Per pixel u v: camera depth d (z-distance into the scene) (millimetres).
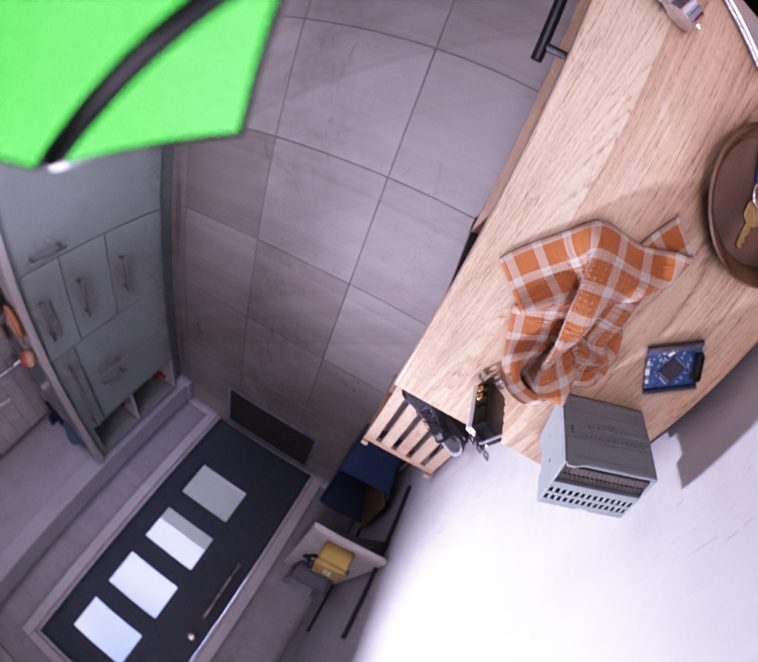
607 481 255
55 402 1552
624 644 179
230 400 2285
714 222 157
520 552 464
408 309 1288
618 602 225
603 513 274
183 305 1911
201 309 1853
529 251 267
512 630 349
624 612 209
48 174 771
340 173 1084
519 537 494
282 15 788
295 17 783
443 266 1127
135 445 2038
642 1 96
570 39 443
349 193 1116
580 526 368
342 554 1095
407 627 627
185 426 2347
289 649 1435
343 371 1637
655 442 308
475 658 368
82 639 1147
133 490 1899
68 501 1524
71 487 1587
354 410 1769
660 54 118
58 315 1103
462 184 938
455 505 849
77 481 1627
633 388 286
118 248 1258
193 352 2158
